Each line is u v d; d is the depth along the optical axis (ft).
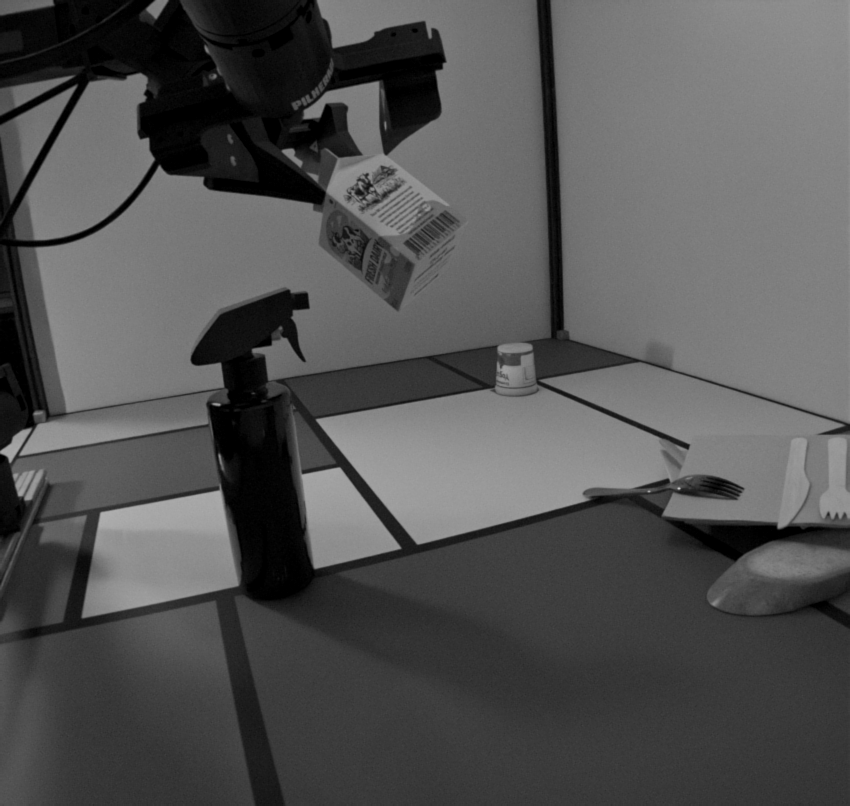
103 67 1.714
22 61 0.757
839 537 1.551
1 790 1.043
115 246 3.395
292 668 1.370
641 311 3.637
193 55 1.587
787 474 1.753
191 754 1.131
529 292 4.341
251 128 1.428
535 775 1.045
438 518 2.022
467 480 2.285
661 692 1.207
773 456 1.883
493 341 4.329
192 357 1.483
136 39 1.543
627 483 2.153
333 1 3.488
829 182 2.385
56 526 2.106
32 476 2.395
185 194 3.464
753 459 1.900
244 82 0.983
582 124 3.826
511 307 4.319
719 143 2.877
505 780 1.041
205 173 1.214
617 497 2.059
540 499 2.095
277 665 1.381
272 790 1.047
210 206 3.526
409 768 1.083
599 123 3.674
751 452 1.943
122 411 3.450
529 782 1.032
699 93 2.924
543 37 3.907
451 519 2.009
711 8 2.741
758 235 2.771
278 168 1.489
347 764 1.100
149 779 1.072
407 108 1.143
